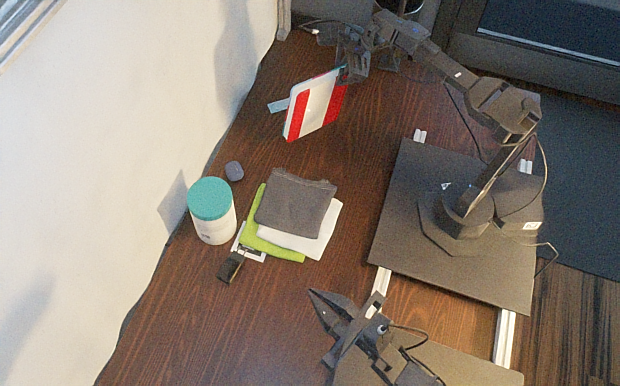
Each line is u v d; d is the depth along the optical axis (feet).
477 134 5.091
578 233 7.049
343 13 8.911
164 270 4.341
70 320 3.229
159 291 4.238
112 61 2.910
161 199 4.123
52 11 2.152
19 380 2.884
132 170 3.538
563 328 6.343
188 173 4.507
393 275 4.286
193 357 3.938
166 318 4.111
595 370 6.054
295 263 4.361
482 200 4.249
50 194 2.690
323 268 4.331
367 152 4.991
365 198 4.705
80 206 2.978
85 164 2.931
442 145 5.023
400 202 4.545
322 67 5.631
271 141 5.082
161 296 4.214
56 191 2.726
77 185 2.891
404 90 5.428
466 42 8.434
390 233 4.378
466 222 4.138
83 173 2.927
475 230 4.163
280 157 4.973
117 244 3.547
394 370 3.754
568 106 8.315
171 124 3.893
